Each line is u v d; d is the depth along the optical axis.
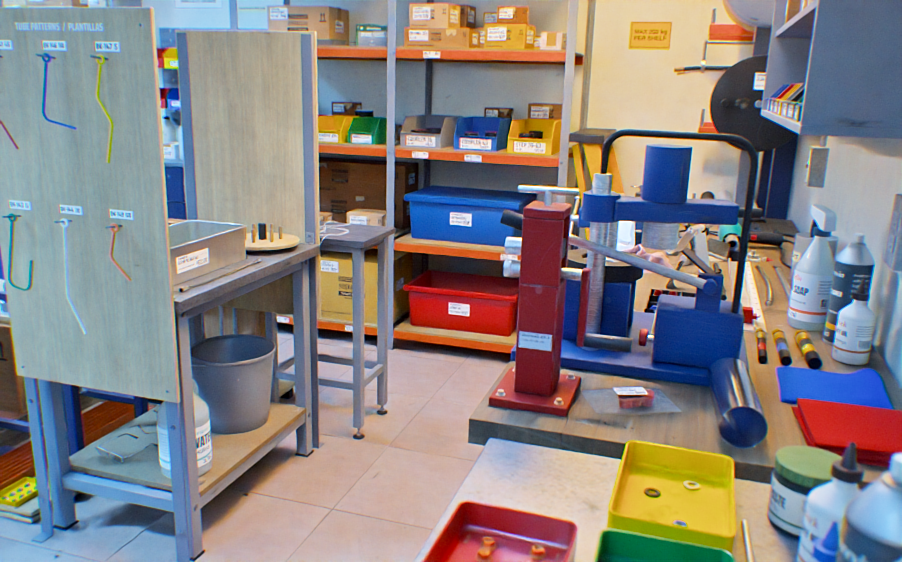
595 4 3.883
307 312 2.790
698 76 3.830
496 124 3.996
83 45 1.903
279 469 2.815
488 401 1.196
